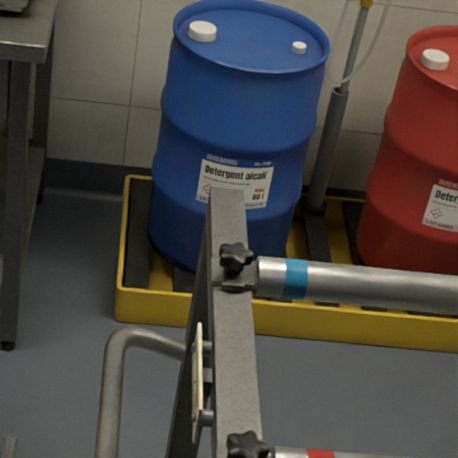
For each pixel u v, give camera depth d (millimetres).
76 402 2662
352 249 3143
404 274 1202
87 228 3220
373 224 2995
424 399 2849
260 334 2951
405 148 2807
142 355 2826
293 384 2822
